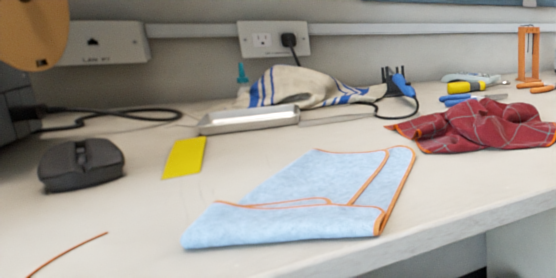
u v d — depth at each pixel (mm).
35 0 405
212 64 749
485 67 1097
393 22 928
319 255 271
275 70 682
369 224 292
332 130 565
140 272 252
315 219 293
